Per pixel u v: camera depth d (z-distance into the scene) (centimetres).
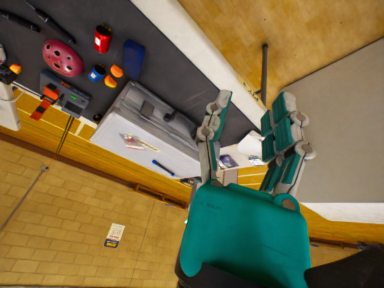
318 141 86.5
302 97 106.7
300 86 112.0
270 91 129.7
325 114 90.2
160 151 59.1
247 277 7.6
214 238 8.4
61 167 439.7
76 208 436.5
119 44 42.4
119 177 523.8
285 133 12.7
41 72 54.9
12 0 38.7
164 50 41.1
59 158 440.6
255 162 73.7
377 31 84.9
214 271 7.4
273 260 8.0
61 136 318.7
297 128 12.8
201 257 7.9
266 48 98.8
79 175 461.8
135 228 522.2
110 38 39.9
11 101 84.2
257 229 8.7
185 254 8.2
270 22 91.5
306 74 112.0
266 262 7.9
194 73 45.0
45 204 398.6
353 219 83.7
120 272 462.2
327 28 88.3
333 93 92.2
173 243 595.4
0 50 51.2
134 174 448.8
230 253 8.1
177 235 615.5
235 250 8.1
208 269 7.5
